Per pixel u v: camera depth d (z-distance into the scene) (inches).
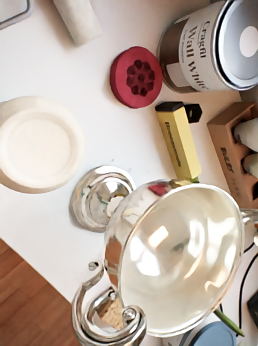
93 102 15.64
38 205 15.38
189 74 15.21
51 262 16.46
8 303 46.97
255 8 13.64
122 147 17.09
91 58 15.12
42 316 50.32
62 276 16.98
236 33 13.42
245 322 26.97
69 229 16.55
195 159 17.73
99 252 17.85
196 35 13.99
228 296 25.10
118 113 16.50
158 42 16.78
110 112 16.24
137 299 12.06
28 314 49.01
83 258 17.41
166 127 17.52
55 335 52.36
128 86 15.53
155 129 17.97
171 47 15.68
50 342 52.17
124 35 15.74
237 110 19.43
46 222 15.80
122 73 15.23
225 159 20.50
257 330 28.10
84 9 13.12
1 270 45.27
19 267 46.50
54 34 14.06
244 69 14.15
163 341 21.84
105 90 15.83
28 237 15.50
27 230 15.40
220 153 20.57
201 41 13.69
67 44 14.42
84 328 8.40
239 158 20.59
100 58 15.35
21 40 13.46
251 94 21.20
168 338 21.10
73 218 16.52
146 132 17.69
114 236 10.04
